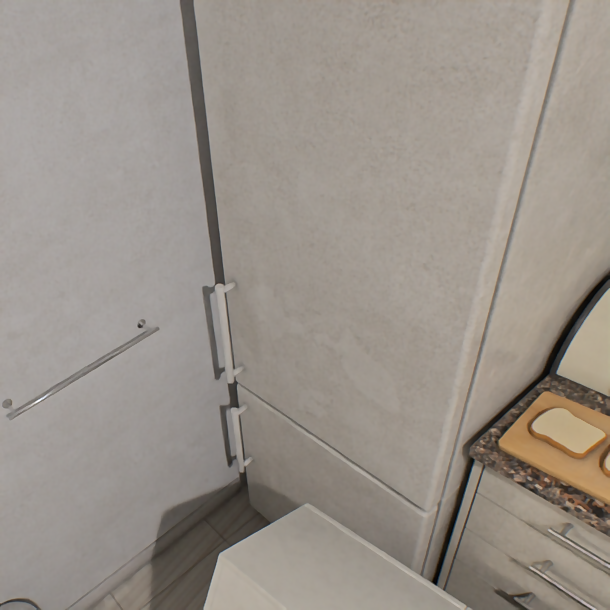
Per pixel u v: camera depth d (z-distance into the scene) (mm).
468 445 1208
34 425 1465
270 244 1245
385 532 1449
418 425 1146
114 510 1832
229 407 1947
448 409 1058
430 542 1419
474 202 813
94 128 1186
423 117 812
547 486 1051
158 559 2080
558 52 695
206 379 1801
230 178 1244
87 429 1587
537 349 1183
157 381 1668
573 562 1132
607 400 1166
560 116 762
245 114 1106
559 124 771
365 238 1014
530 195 820
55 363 1412
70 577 1859
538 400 1180
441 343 992
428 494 1231
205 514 2160
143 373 1617
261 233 1251
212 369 1795
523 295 990
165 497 1970
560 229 949
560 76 712
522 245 886
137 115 1231
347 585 1137
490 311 952
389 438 1243
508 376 1152
